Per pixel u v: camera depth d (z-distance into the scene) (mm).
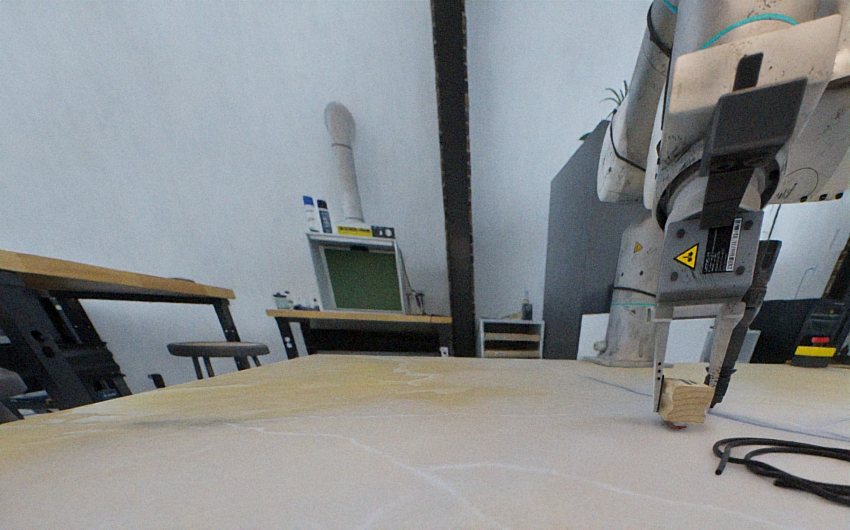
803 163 315
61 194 2213
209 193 2350
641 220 692
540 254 2954
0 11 1836
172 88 2087
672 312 283
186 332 2719
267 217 2473
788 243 3350
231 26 2016
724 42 224
